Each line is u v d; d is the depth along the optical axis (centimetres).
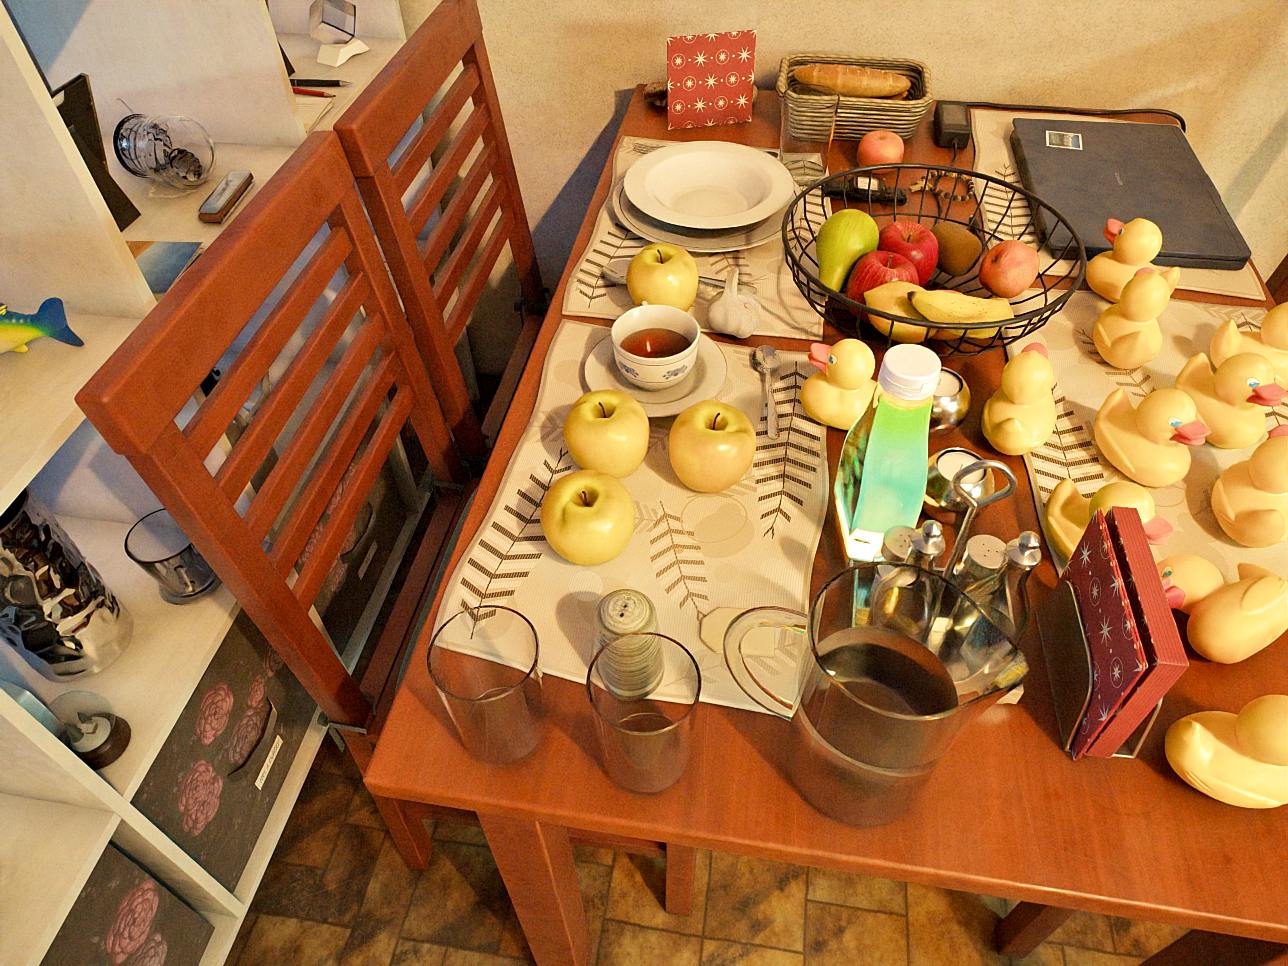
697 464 73.3
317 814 134.1
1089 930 121.4
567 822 60.2
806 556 73.2
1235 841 57.3
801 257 97.2
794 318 95.5
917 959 119.3
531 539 75.1
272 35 104.9
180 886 111.9
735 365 90.3
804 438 82.9
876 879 126.4
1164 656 52.3
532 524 76.1
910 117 118.4
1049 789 59.9
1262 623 62.3
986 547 64.3
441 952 120.8
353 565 146.9
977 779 60.4
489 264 123.9
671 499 78.1
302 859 129.6
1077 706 59.9
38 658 99.2
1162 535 64.8
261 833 127.4
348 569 145.3
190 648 106.0
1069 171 112.1
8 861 89.3
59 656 99.4
